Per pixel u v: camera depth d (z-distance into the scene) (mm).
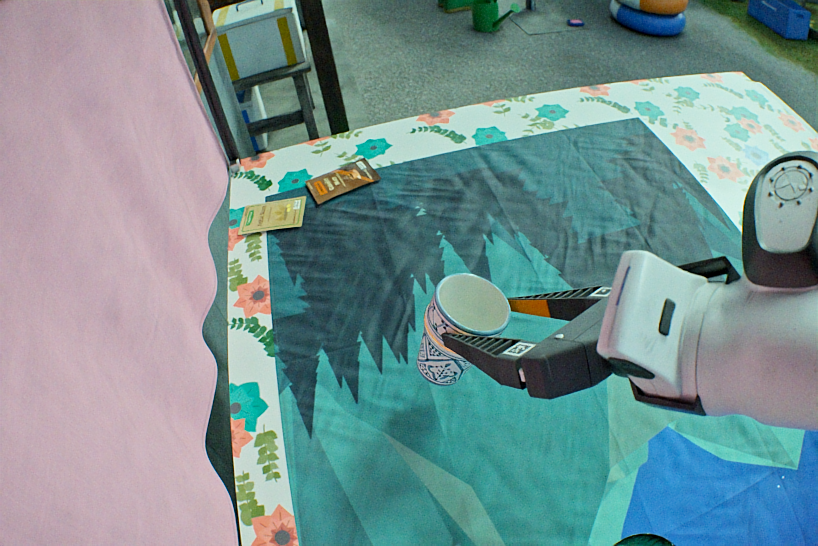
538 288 696
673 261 692
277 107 2849
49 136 354
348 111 2695
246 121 2427
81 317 381
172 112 724
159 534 354
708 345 259
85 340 379
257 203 902
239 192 932
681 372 274
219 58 1832
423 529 502
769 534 403
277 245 820
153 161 616
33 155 322
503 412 583
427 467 551
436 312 497
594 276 696
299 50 2215
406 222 816
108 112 484
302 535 510
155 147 657
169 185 675
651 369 270
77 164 407
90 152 457
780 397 214
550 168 862
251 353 687
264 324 718
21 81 310
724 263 294
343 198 875
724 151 848
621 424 546
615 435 538
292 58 2236
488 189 844
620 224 755
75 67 416
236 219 881
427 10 3621
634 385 309
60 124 385
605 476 508
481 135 950
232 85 2012
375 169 918
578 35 3095
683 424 527
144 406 457
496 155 903
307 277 766
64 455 271
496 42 3094
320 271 770
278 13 2061
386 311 705
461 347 453
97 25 483
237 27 2068
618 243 730
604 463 518
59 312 346
